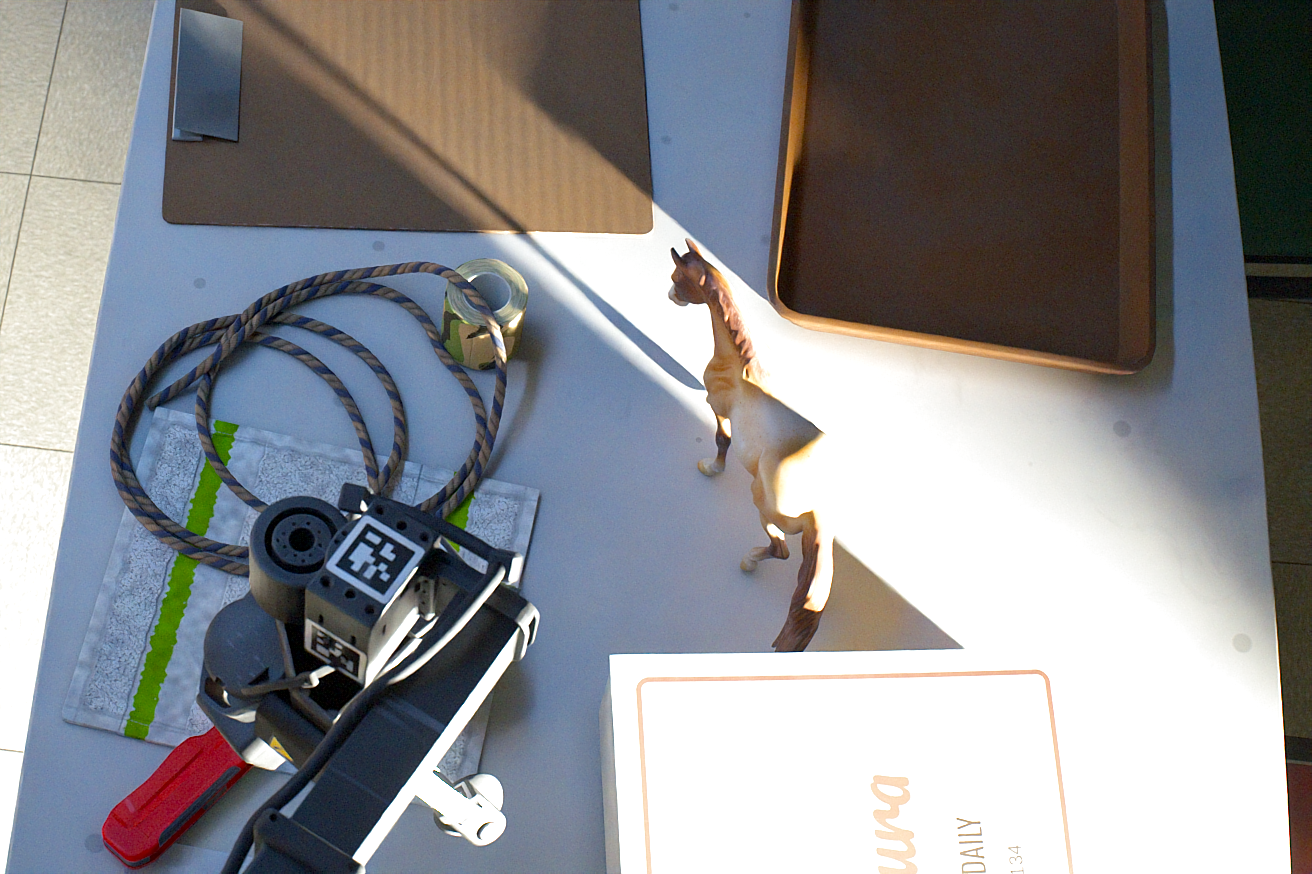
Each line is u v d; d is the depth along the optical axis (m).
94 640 1.538
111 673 1.527
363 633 1.065
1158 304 1.713
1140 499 1.627
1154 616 1.579
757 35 1.826
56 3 2.756
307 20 1.812
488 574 1.073
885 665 1.473
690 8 1.837
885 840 1.411
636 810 1.417
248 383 1.649
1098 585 1.591
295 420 1.635
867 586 1.585
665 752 1.438
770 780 1.430
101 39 2.732
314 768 1.042
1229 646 1.568
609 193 1.740
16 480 2.433
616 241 1.722
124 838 1.446
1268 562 1.603
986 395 1.667
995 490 1.627
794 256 1.719
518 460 1.626
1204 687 1.552
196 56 1.775
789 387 1.530
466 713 1.070
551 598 1.573
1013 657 1.478
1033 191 1.758
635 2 1.834
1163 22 1.853
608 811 1.469
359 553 1.076
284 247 1.708
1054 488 1.629
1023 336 1.691
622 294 1.699
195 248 1.705
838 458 1.501
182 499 1.595
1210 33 1.850
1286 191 2.123
